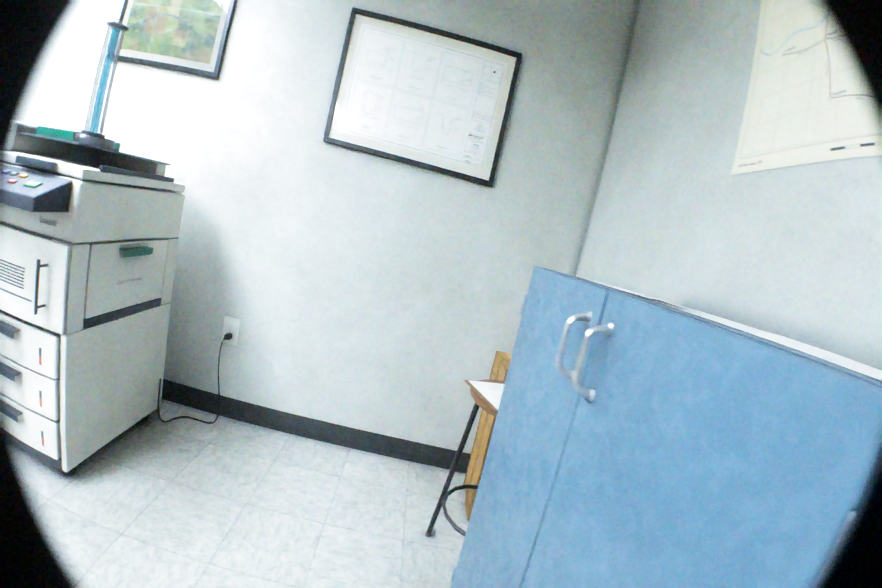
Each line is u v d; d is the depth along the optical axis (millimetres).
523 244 1926
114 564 1003
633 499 452
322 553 1326
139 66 1719
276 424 1978
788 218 797
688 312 525
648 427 458
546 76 1828
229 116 1778
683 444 393
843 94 668
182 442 1664
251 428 1935
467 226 1901
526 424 873
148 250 1434
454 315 1955
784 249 796
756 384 320
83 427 1251
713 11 1179
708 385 378
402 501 1718
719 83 1110
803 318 718
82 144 1118
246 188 1826
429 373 1987
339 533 1440
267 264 1877
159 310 1627
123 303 1380
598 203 1861
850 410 230
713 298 995
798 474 260
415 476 1924
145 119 1755
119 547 1067
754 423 313
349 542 1411
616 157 1761
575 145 1877
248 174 1818
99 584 914
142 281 1471
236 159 1806
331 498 1615
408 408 2005
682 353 428
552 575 595
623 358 547
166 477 1432
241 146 1800
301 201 1847
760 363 321
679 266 1166
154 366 1661
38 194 942
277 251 1871
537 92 1836
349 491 1690
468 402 2017
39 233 1075
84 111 1727
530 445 821
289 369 1948
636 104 1654
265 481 1597
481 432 1855
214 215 1834
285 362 1943
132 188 1310
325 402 1980
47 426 1136
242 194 1828
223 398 1947
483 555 956
